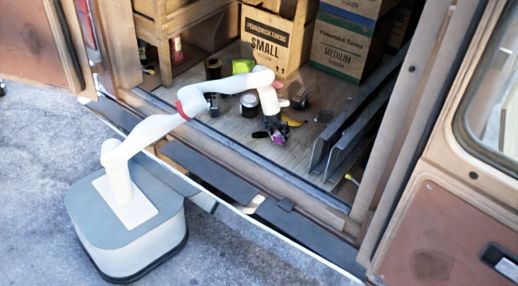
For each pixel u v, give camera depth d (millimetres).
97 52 2042
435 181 1039
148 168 2032
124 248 1775
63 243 2098
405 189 1123
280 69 2257
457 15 845
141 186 1996
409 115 1172
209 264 2043
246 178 1858
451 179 1002
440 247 1123
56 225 2173
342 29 2118
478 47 792
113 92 2195
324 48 2247
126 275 1915
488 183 946
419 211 1117
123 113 2148
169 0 1946
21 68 2074
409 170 1107
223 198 1776
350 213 1620
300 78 2288
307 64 2392
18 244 2084
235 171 1885
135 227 1827
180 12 1989
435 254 1148
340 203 1669
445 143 973
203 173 1869
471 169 960
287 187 1738
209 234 2168
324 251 1603
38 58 1989
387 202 1286
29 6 1792
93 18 1923
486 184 952
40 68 2031
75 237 2125
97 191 1964
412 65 1146
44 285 1934
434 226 1104
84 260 2034
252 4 2244
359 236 1591
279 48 2182
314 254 1597
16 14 1846
